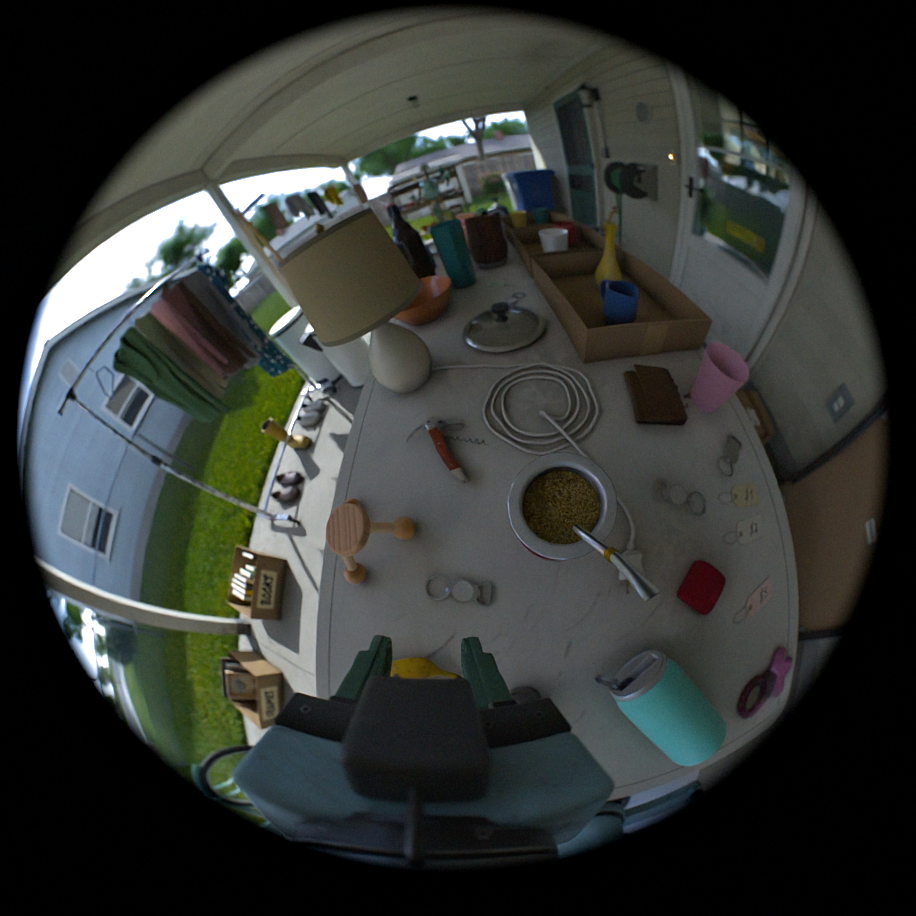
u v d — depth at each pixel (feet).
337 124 3.425
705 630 0.425
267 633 3.081
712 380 0.702
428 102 3.760
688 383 0.957
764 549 0.434
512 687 0.587
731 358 0.671
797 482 1.226
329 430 5.408
